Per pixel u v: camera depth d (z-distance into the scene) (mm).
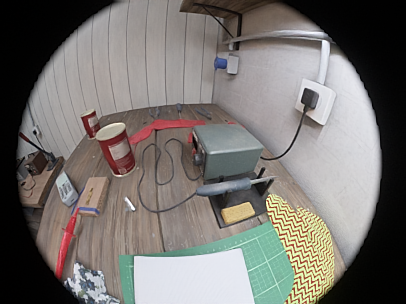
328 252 131
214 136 274
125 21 313
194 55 591
